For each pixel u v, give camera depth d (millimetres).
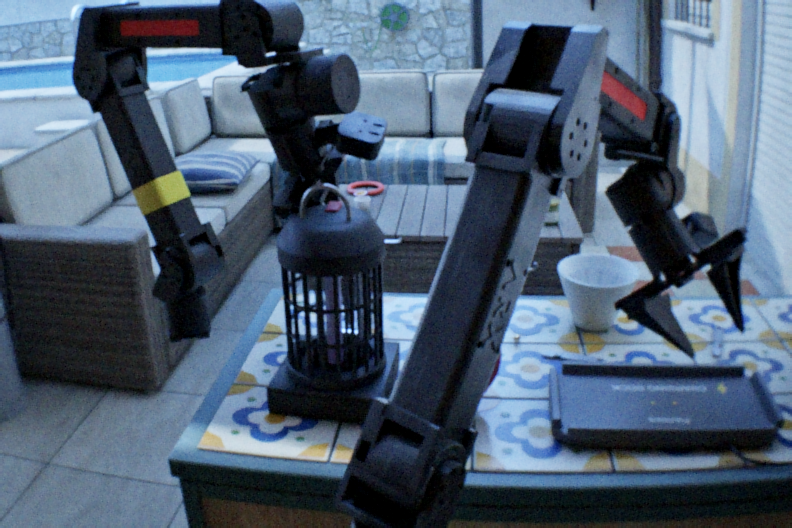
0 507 1688
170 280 870
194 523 700
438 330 490
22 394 2151
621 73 565
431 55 9027
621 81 568
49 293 2165
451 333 482
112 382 2218
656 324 674
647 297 689
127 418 2112
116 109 855
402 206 2656
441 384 474
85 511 1690
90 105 876
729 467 576
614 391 704
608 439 629
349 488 515
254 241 3262
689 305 897
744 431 587
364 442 498
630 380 720
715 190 3173
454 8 8773
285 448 684
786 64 2493
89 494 1758
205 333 913
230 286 2925
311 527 683
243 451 682
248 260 3172
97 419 2107
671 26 3746
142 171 861
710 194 3248
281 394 732
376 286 713
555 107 481
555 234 2269
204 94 4157
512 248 481
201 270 868
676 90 3829
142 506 1715
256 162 3249
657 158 684
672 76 3900
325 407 722
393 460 472
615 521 594
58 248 2104
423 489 457
